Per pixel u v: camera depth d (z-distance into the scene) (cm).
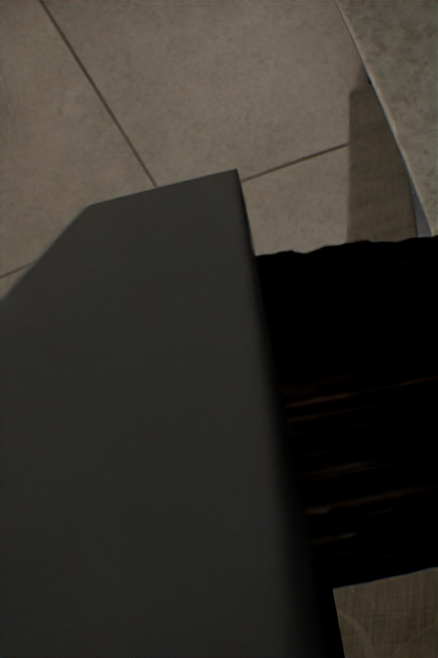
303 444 5.6
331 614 7.9
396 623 30.1
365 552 6.2
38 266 5.1
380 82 17.0
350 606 32.3
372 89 91.4
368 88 92.5
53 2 101.6
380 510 6.1
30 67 110.8
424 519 6.2
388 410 5.6
